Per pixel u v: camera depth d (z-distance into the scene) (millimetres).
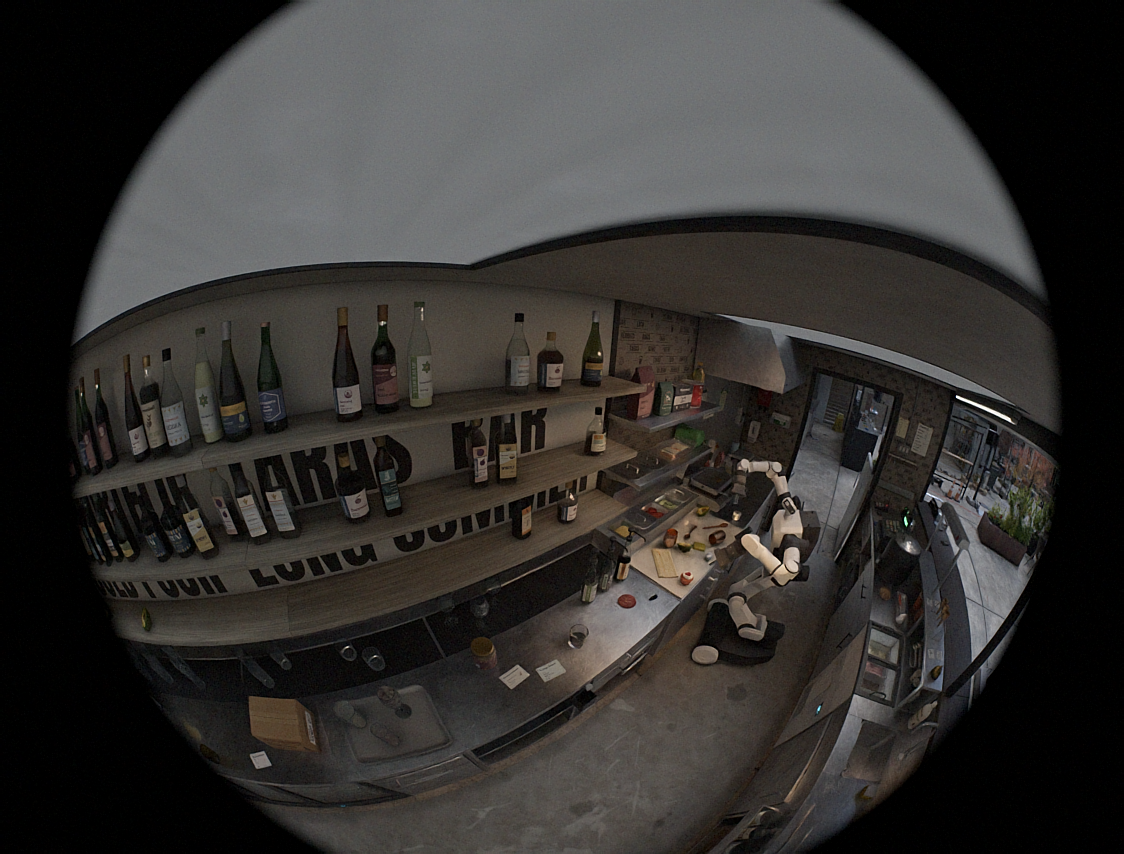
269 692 459
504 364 1151
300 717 402
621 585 1506
